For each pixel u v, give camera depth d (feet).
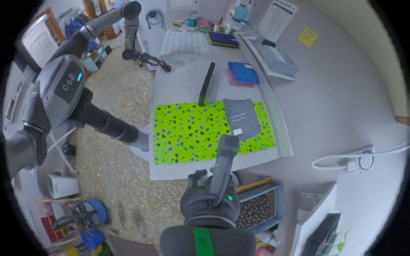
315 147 0.885
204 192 0.238
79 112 0.622
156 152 1.233
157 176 1.147
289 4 0.573
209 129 1.441
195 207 0.206
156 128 1.333
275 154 1.479
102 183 2.826
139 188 3.194
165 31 3.140
